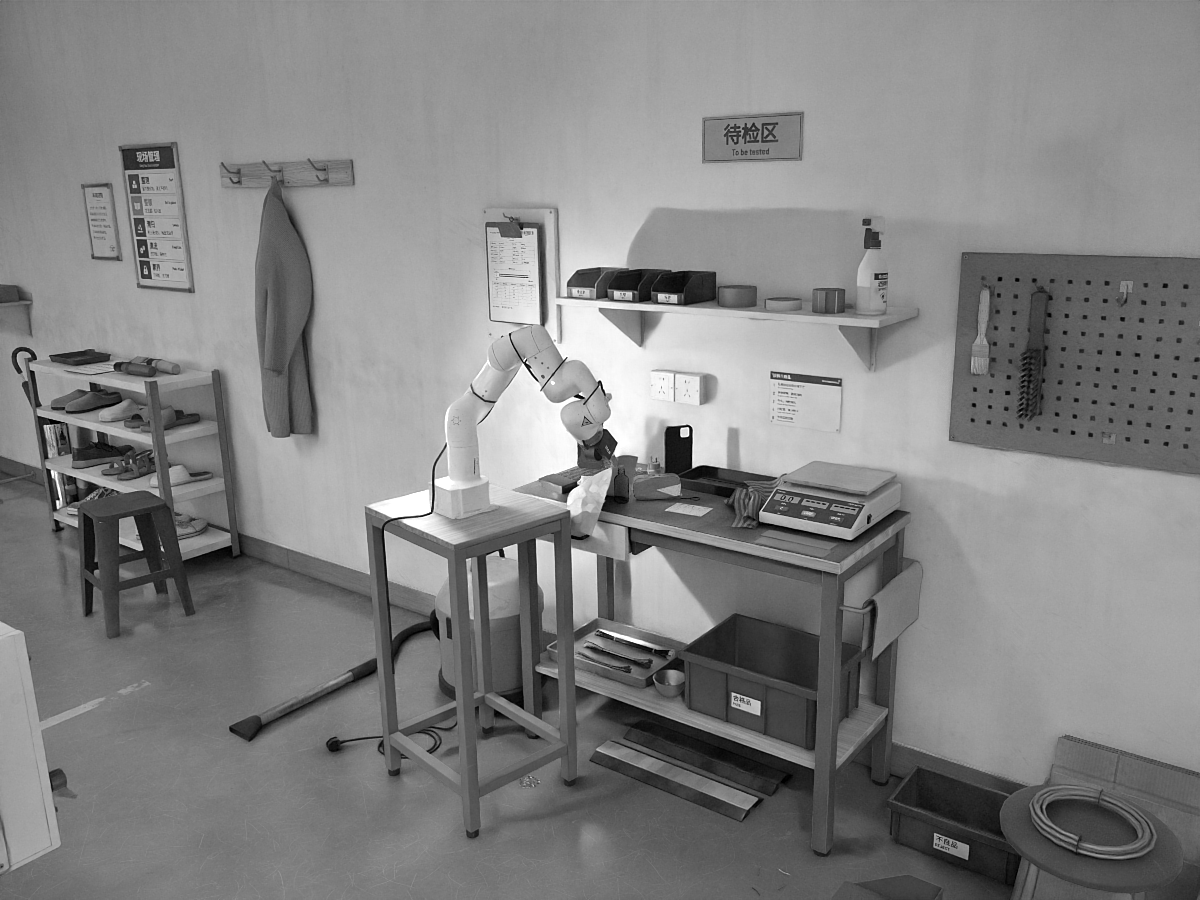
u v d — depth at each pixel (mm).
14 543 4805
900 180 2456
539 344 2454
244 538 4570
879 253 2356
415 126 3396
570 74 2973
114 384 4302
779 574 2389
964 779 2682
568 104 3000
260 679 3430
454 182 3343
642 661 2965
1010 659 2545
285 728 3116
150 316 4668
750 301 2570
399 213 3531
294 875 2449
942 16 2319
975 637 2589
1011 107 2272
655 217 2900
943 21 2319
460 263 3405
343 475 4043
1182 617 2283
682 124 2784
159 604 4066
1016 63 2246
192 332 4484
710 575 3053
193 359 4526
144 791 2802
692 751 2911
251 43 3818
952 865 2442
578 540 2729
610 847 2531
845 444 2693
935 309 2471
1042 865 1757
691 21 2701
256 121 3899
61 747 3032
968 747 2665
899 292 2517
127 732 3109
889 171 2467
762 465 2861
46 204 5035
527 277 3175
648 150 2867
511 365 2484
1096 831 1832
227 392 4418
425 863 2484
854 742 2539
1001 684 2573
